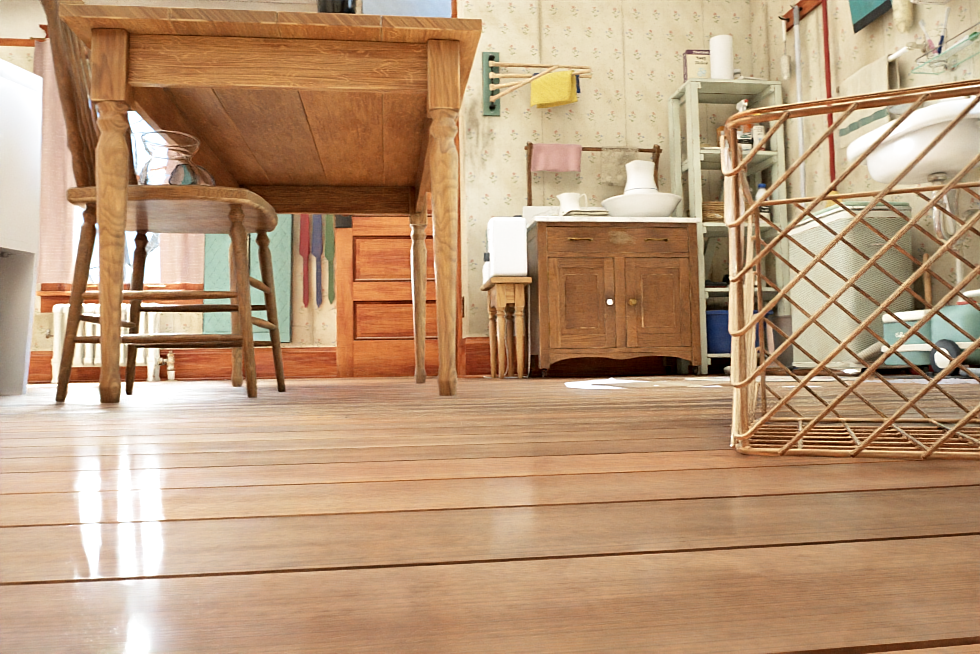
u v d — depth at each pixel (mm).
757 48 4087
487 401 1228
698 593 185
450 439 593
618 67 4045
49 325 4934
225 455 507
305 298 5119
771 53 3940
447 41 1535
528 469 413
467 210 3895
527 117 3964
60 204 4935
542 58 3993
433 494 337
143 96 1626
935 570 199
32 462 483
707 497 317
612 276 3497
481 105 3936
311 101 1877
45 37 5012
